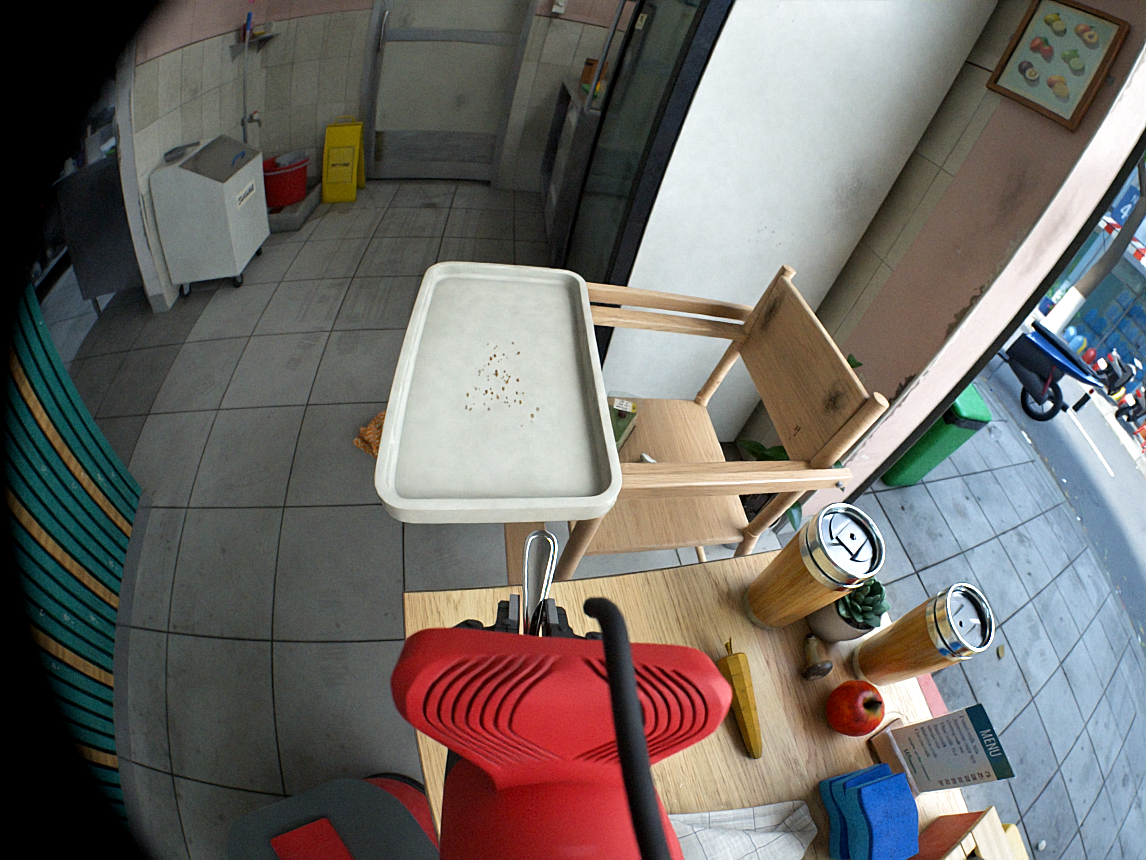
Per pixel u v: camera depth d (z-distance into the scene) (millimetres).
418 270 1759
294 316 1329
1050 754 1219
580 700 94
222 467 880
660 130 721
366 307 1507
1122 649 1835
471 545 1127
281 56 1131
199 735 440
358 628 854
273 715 605
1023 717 1320
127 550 507
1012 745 1218
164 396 853
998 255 771
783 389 751
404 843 429
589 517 475
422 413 470
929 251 933
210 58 629
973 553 1858
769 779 382
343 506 1025
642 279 994
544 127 2314
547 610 247
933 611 403
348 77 1499
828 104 745
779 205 933
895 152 873
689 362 1269
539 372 577
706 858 295
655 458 851
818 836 347
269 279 1379
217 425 936
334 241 1687
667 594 492
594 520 577
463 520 416
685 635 466
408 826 454
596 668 101
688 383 1340
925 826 372
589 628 435
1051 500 2550
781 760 400
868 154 866
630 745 68
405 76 1747
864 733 404
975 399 1653
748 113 732
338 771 612
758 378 820
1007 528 2101
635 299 764
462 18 1604
